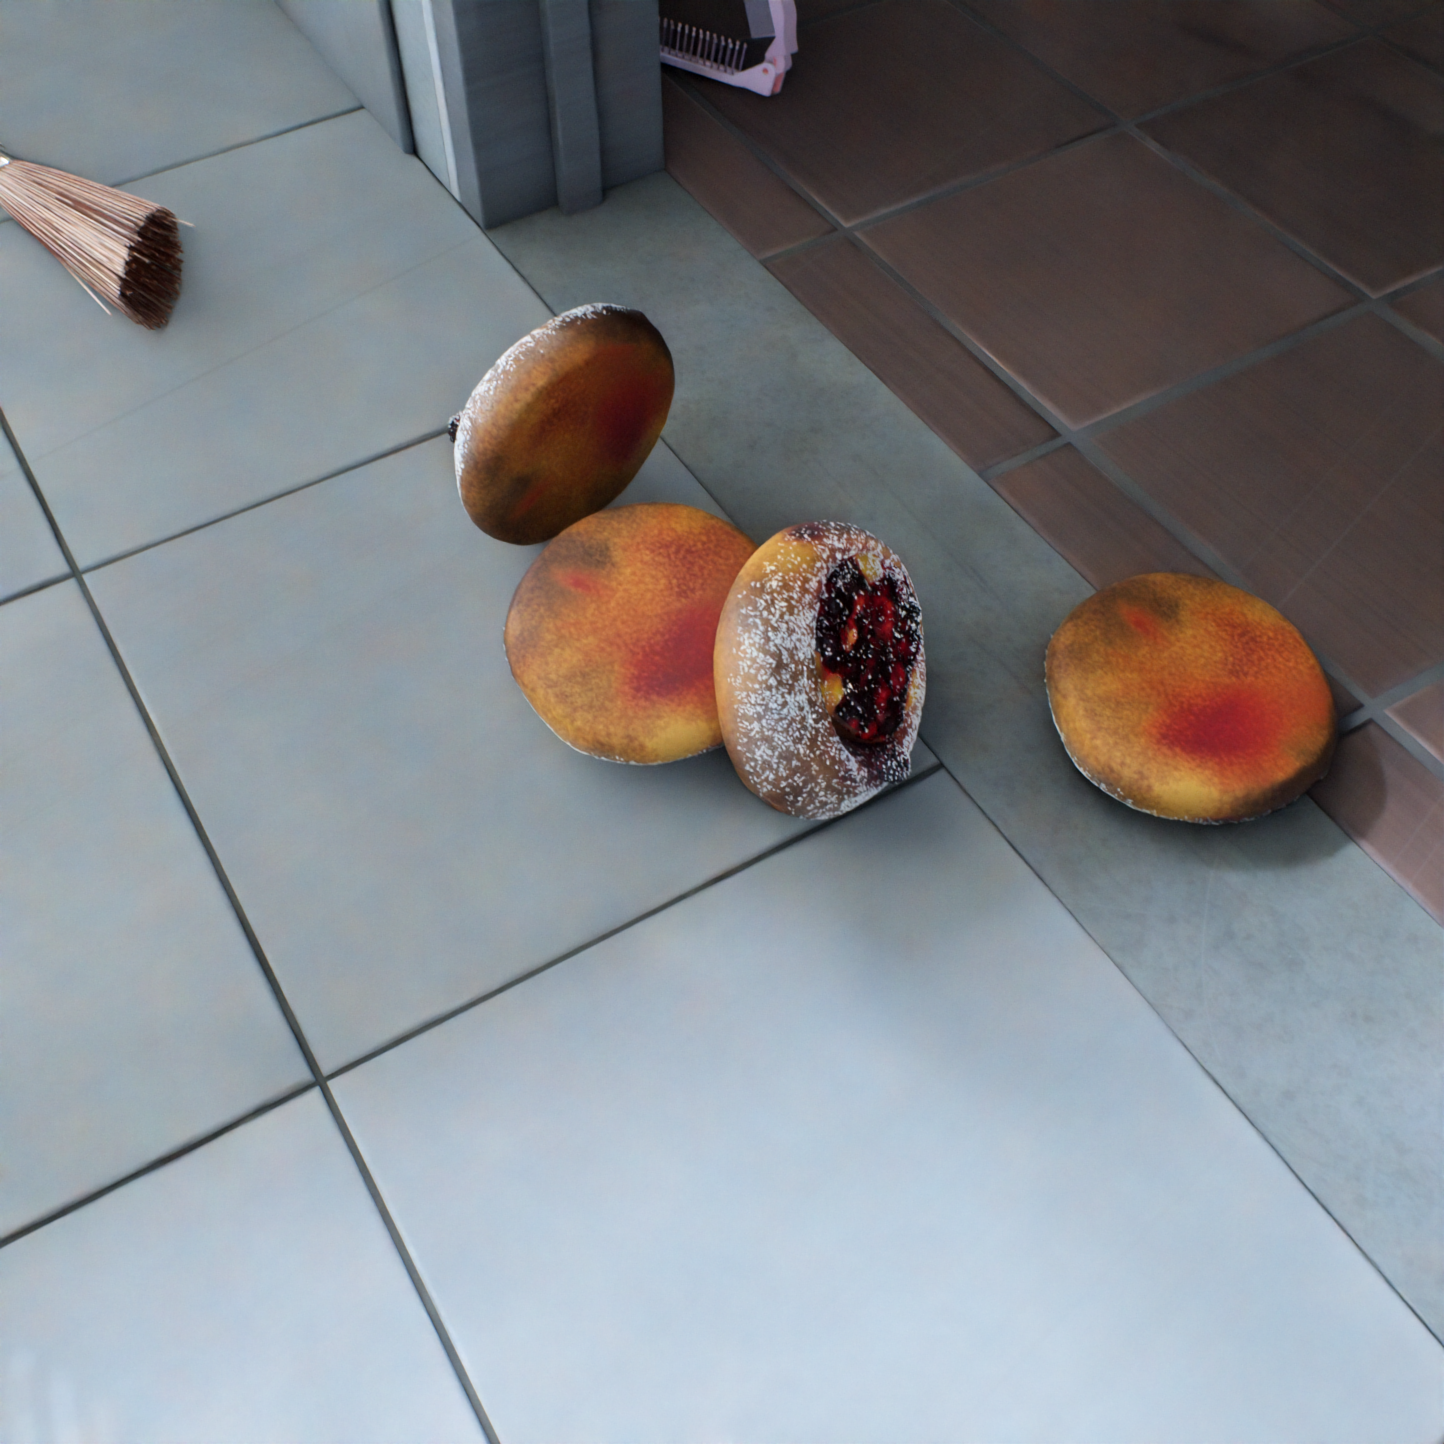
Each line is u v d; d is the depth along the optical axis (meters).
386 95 0.957
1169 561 0.756
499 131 0.887
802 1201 0.566
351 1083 0.597
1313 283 0.886
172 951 0.633
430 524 0.780
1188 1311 0.540
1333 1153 0.573
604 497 0.770
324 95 1.022
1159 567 0.753
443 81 0.882
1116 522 0.772
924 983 0.619
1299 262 0.898
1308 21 1.060
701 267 0.903
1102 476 0.793
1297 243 0.912
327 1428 0.521
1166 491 0.787
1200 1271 0.548
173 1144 0.582
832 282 0.894
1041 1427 0.517
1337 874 0.646
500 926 0.638
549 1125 0.585
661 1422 0.520
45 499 0.796
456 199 0.950
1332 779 0.677
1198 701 0.659
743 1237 0.558
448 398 0.837
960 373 0.844
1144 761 0.642
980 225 0.925
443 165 0.943
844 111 1.001
